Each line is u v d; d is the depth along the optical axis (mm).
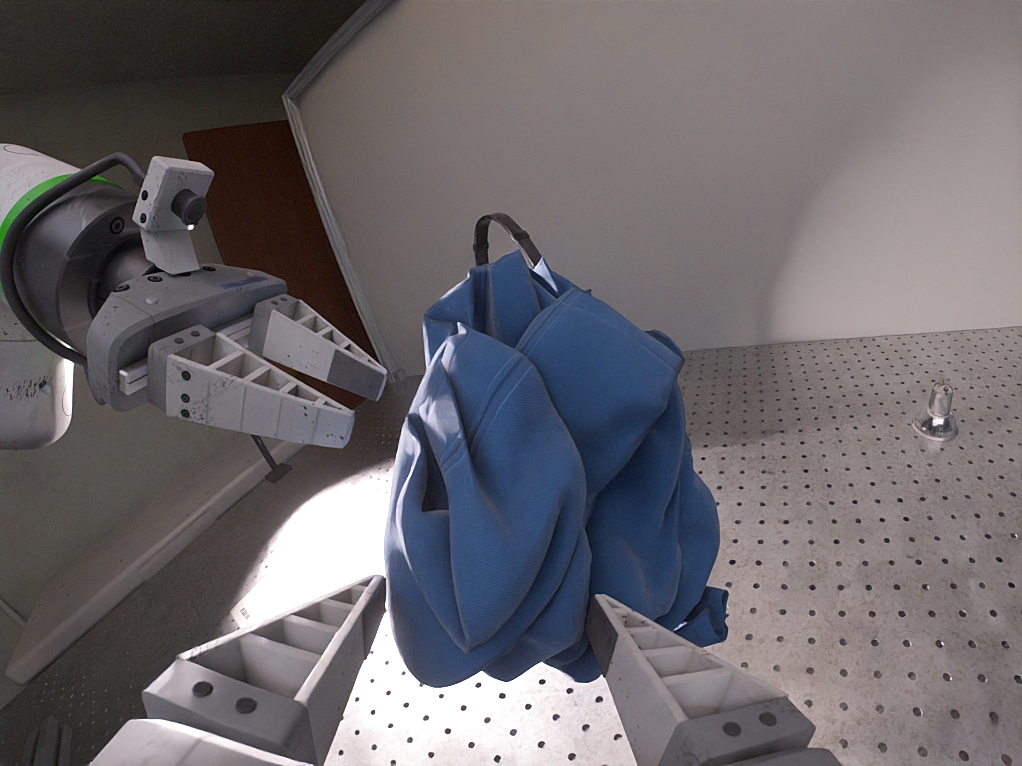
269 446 949
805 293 530
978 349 338
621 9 428
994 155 258
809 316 543
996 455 215
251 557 516
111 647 346
